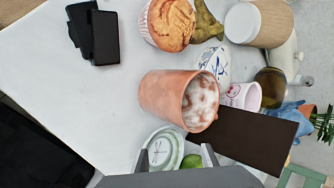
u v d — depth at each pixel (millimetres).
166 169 379
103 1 268
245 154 339
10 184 725
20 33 215
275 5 417
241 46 502
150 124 354
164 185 130
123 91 309
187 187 127
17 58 217
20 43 217
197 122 311
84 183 827
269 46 455
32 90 231
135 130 335
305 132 555
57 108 253
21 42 217
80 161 858
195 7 379
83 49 255
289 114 567
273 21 405
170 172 142
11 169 719
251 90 478
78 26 247
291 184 1135
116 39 277
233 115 389
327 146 934
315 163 1078
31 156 735
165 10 263
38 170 758
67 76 255
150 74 317
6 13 428
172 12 266
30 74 228
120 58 297
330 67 664
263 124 350
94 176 913
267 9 400
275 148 320
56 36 239
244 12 400
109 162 313
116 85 300
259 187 132
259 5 397
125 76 307
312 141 972
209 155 182
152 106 300
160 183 132
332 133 641
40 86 236
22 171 729
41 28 227
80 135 277
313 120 703
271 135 333
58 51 243
